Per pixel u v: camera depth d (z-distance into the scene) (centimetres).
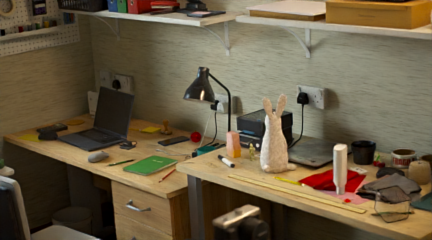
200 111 394.2
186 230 330.3
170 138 392.4
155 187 326.0
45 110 440.3
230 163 307.0
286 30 338.7
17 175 434.9
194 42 385.7
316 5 307.8
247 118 325.3
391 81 303.9
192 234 324.2
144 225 339.4
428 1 264.9
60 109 446.7
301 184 281.9
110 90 406.0
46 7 428.0
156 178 336.6
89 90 457.9
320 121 335.8
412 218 248.2
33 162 440.4
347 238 339.3
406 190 263.1
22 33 409.8
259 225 172.6
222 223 171.6
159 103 418.2
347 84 320.3
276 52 346.0
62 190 456.3
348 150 309.8
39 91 435.8
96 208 457.0
